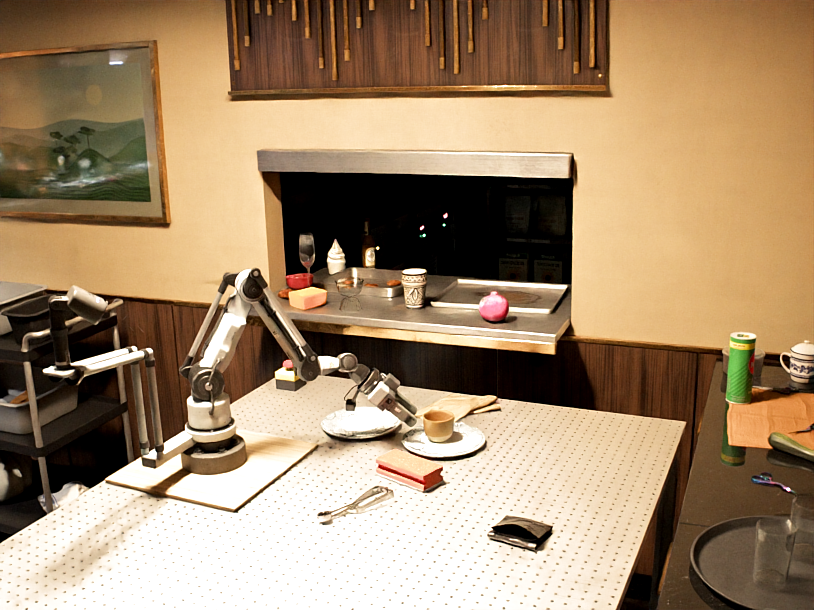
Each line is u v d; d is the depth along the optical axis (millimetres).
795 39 2412
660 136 2626
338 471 2149
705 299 2692
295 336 2126
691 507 1799
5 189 3661
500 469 2132
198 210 3322
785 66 2440
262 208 3213
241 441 2192
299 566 1741
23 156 3578
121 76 3295
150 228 3429
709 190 2609
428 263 5595
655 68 2582
